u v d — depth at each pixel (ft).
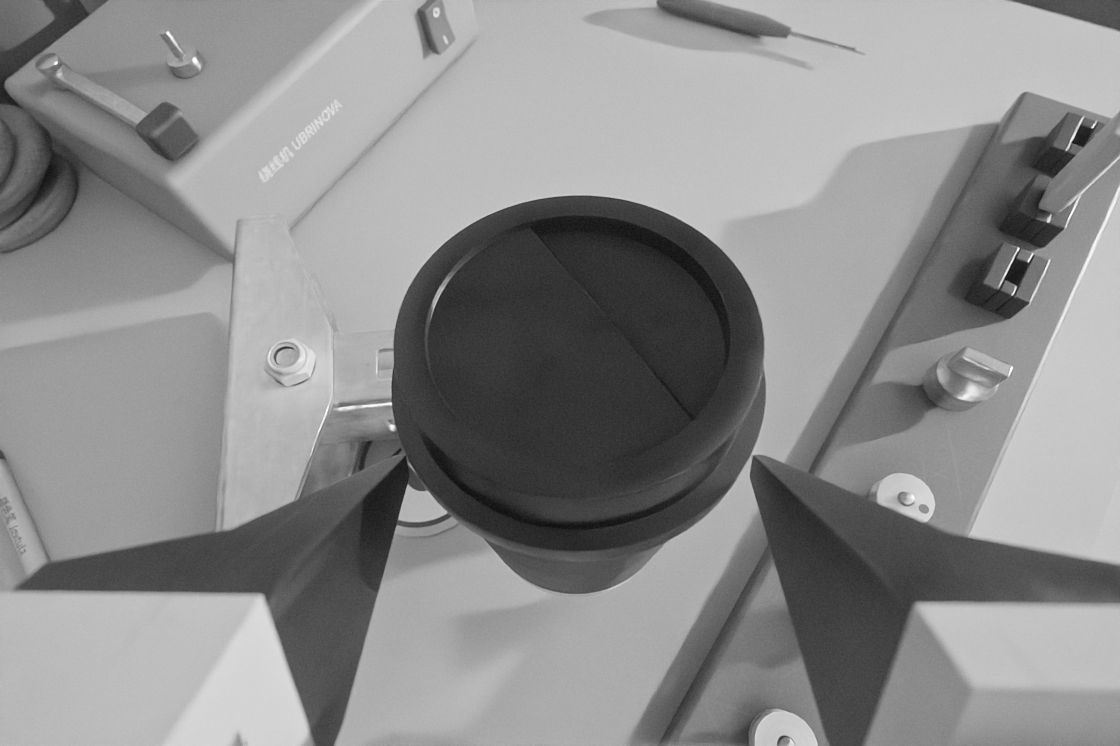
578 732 0.748
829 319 0.939
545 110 1.175
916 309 0.860
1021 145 0.956
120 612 0.231
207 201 0.914
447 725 0.765
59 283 1.117
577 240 0.452
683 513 0.381
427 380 0.376
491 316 0.406
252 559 0.271
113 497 0.934
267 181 0.985
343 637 0.318
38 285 1.120
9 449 0.986
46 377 1.036
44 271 1.132
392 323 1.013
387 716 0.775
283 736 0.254
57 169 1.175
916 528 0.291
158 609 0.232
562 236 0.454
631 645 0.781
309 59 0.940
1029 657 0.199
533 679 0.776
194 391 0.997
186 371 1.014
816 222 1.012
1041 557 0.258
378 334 0.809
